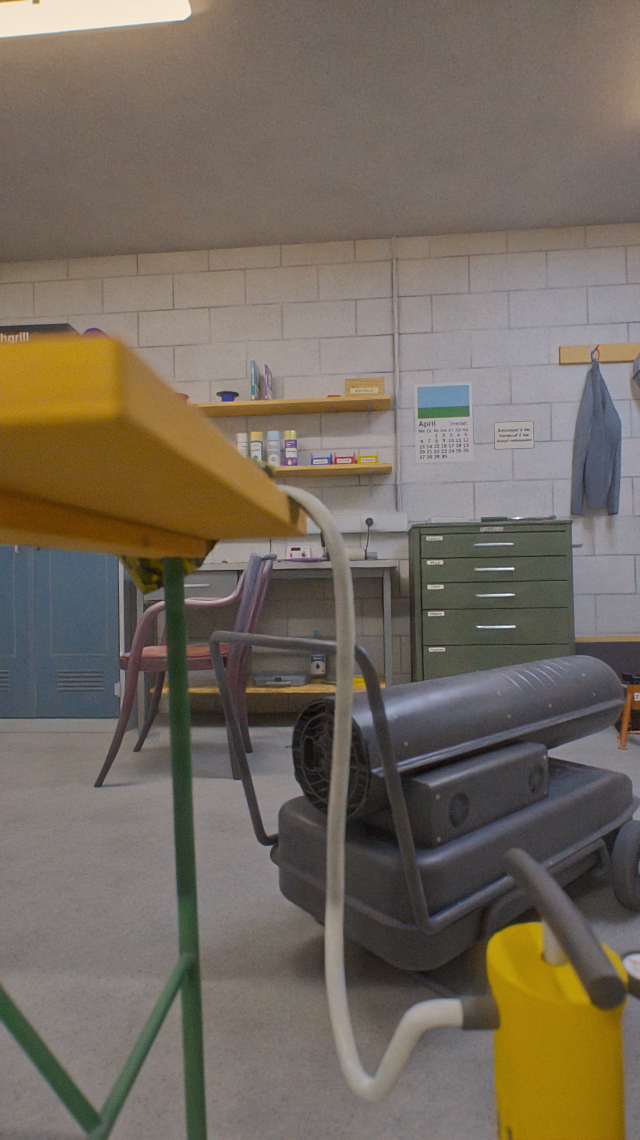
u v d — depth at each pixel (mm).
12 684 2941
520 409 3210
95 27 1946
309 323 3311
